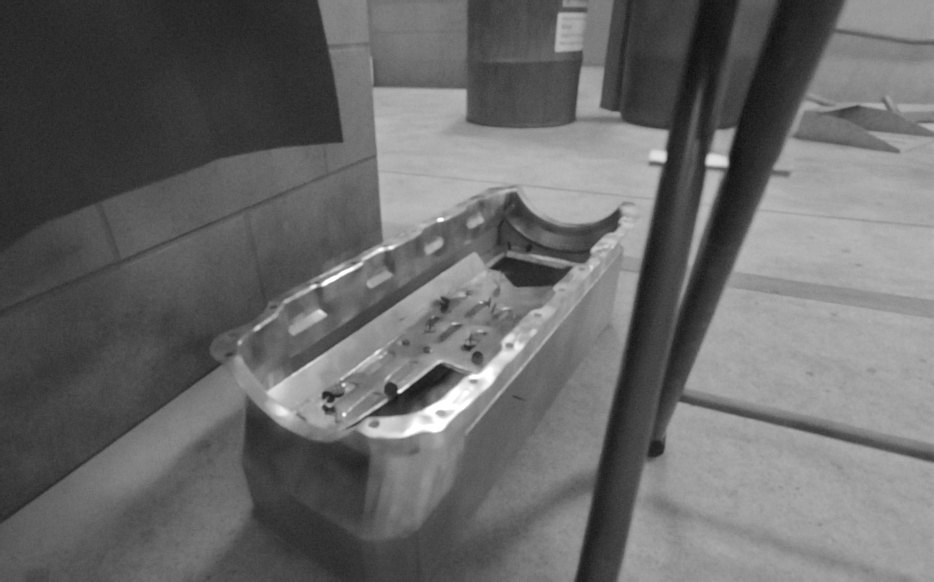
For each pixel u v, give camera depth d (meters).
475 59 2.383
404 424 0.347
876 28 2.361
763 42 0.223
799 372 0.700
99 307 0.556
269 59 0.492
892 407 0.634
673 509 0.507
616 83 2.743
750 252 1.066
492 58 2.309
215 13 0.436
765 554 0.462
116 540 0.488
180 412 0.652
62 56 0.338
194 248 0.658
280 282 0.828
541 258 0.822
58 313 0.518
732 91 2.175
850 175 1.575
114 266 0.563
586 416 0.630
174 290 0.642
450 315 0.667
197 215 0.652
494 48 2.287
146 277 0.602
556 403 0.653
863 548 0.466
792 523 0.490
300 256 0.863
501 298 0.706
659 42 2.175
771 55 0.219
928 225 1.183
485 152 1.956
